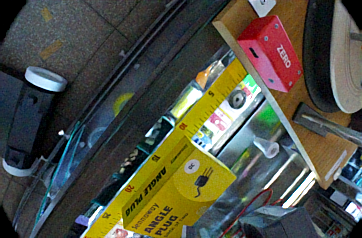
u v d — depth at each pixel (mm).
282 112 229
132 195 211
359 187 1043
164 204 192
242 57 184
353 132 172
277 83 176
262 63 166
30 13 733
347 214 1935
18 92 719
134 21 943
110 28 913
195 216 221
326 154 326
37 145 849
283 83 170
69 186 187
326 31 181
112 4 871
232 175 216
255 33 144
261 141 237
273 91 208
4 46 732
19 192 1028
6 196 995
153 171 208
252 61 176
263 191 314
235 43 170
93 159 179
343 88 206
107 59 966
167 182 182
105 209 204
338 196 2143
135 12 927
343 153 363
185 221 217
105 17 883
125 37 958
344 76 198
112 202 204
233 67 197
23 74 783
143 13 944
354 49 190
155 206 188
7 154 759
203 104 200
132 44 985
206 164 193
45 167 745
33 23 760
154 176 200
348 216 1946
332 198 2189
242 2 154
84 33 875
